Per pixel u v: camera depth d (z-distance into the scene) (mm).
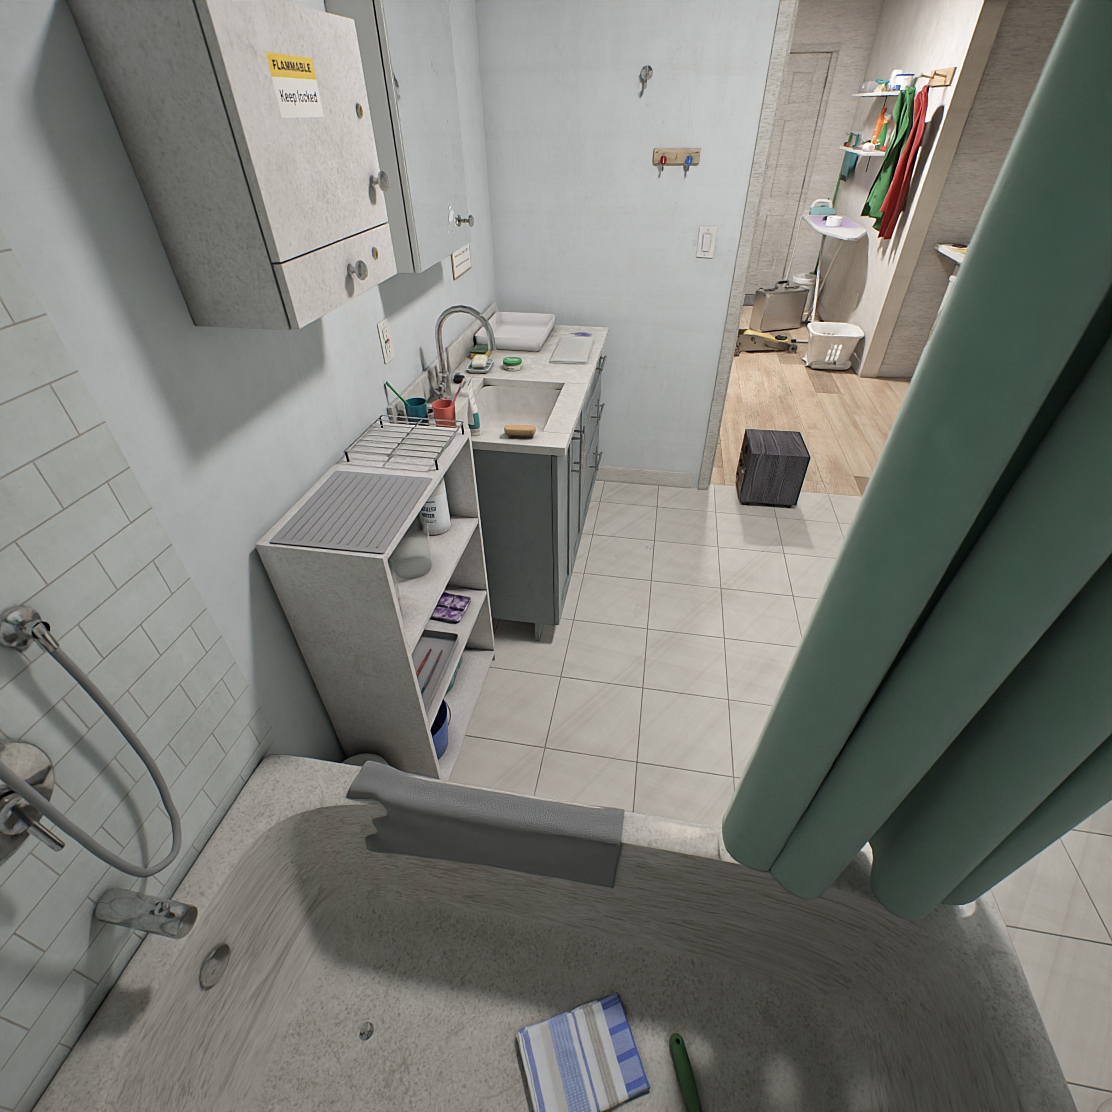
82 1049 888
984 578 558
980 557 560
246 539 1166
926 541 534
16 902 785
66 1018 878
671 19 1998
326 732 1562
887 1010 1107
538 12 2048
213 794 1147
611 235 2444
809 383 4292
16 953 792
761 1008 1218
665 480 3122
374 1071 1146
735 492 3090
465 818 1169
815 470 3268
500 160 2347
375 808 1207
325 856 1277
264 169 834
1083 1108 1185
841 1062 1138
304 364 1295
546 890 1292
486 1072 1145
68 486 796
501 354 2327
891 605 592
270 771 1260
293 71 872
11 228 696
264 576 1234
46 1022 847
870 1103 1075
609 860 1162
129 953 983
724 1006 1223
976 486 491
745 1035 1185
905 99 3678
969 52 3208
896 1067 1066
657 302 2576
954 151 3478
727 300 2519
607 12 2016
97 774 887
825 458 3378
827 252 5665
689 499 3038
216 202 849
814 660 699
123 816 942
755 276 6195
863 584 594
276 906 1210
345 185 1039
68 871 856
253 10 781
